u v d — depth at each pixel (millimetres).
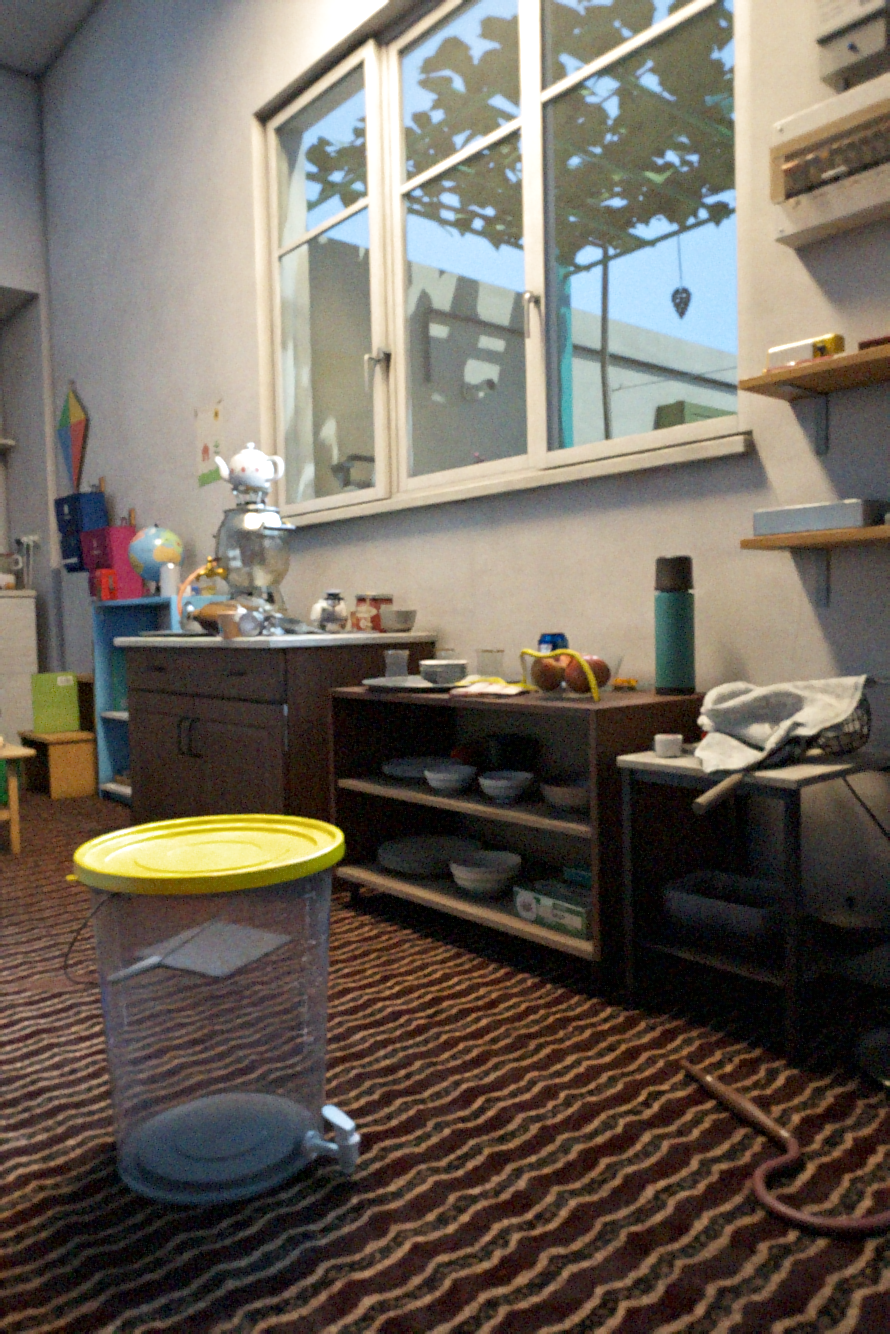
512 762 2170
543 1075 1368
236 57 3154
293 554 3031
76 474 4367
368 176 2712
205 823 1331
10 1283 958
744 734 1515
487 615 2364
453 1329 882
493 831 2343
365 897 2271
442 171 2540
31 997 1701
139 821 2830
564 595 2168
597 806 1600
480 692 1849
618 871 1639
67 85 4281
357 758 2240
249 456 2750
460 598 2437
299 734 2224
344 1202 1079
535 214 2236
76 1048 1490
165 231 3609
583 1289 931
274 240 3106
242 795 2345
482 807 1846
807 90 1680
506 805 1861
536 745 2218
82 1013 1625
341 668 2297
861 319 1627
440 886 2040
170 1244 1013
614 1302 912
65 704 3843
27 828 3147
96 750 3761
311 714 2245
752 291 1778
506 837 2309
